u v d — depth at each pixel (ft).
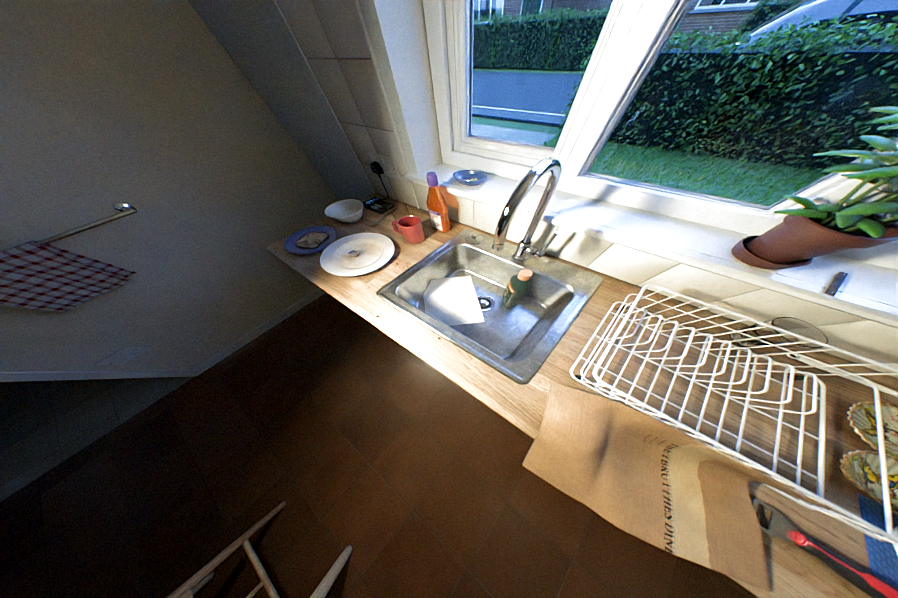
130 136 2.163
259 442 3.671
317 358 4.514
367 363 4.377
